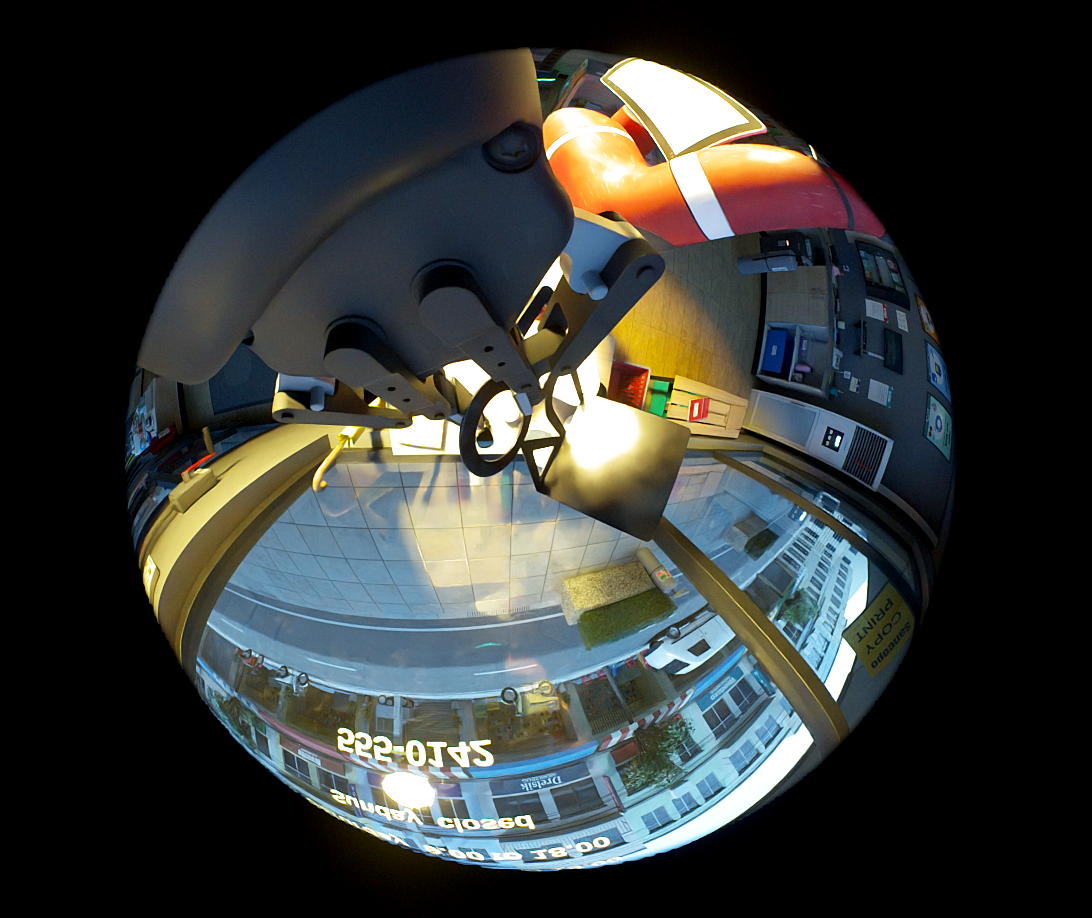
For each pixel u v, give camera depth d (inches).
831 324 27.24
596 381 16.92
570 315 2.43
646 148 3.74
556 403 22.25
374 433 29.47
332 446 27.86
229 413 25.26
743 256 42.04
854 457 29.99
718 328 55.78
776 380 57.61
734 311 54.15
